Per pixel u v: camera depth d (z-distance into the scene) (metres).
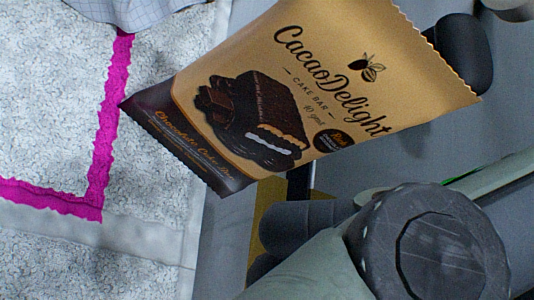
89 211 0.353
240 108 0.316
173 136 0.361
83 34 0.376
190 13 0.420
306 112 0.296
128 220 0.364
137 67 0.390
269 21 0.273
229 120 0.325
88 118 0.365
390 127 0.281
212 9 0.430
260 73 0.291
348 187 0.464
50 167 0.347
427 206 0.088
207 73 0.309
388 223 0.086
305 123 0.301
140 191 0.372
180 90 0.326
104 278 0.349
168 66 0.402
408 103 0.273
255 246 0.410
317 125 0.298
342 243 0.087
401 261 0.084
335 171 0.461
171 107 0.337
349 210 0.158
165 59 0.402
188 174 0.391
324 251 0.086
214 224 0.398
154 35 0.402
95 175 0.360
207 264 0.389
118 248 0.357
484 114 0.570
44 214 0.340
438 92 0.269
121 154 0.371
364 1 0.254
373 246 0.084
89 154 0.361
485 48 0.486
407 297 0.083
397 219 0.086
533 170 0.101
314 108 0.291
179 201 0.384
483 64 0.481
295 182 0.445
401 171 0.497
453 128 0.543
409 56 0.262
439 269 0.086
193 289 0.381
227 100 0.316
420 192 0.089
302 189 0.447
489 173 0.101
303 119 0.300
